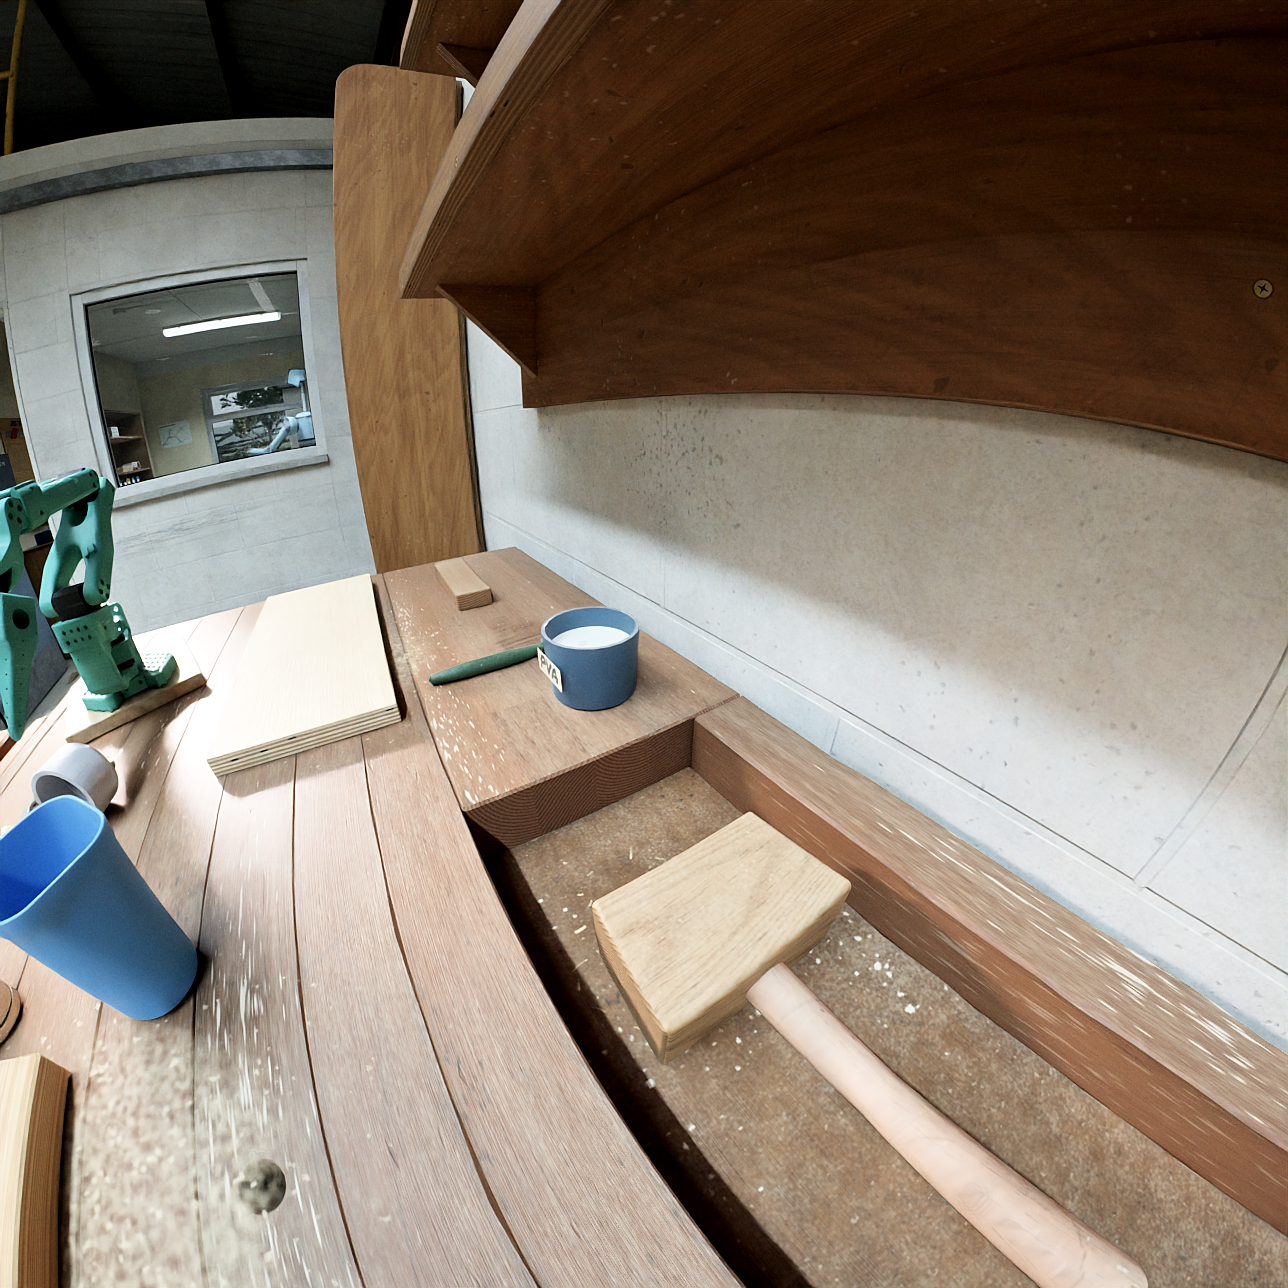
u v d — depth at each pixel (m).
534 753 0.315
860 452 0.256
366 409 0.797
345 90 0.487
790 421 0.293
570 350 0.473
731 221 0.249
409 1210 0.081
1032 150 0.105
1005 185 0.122
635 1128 0.145
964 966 0.182
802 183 0.199
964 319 0.164
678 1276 0.069
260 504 1.761
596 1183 0.098
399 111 0.559
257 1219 0.063
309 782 0.274
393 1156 0.097
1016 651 0.204
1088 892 0.177
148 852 0.195
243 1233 0.057
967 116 0.117
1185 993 0.109
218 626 0.511
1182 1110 0.074
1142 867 0.151
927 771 0.266
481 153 0.198
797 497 0.307
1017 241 0.130
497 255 0.380
